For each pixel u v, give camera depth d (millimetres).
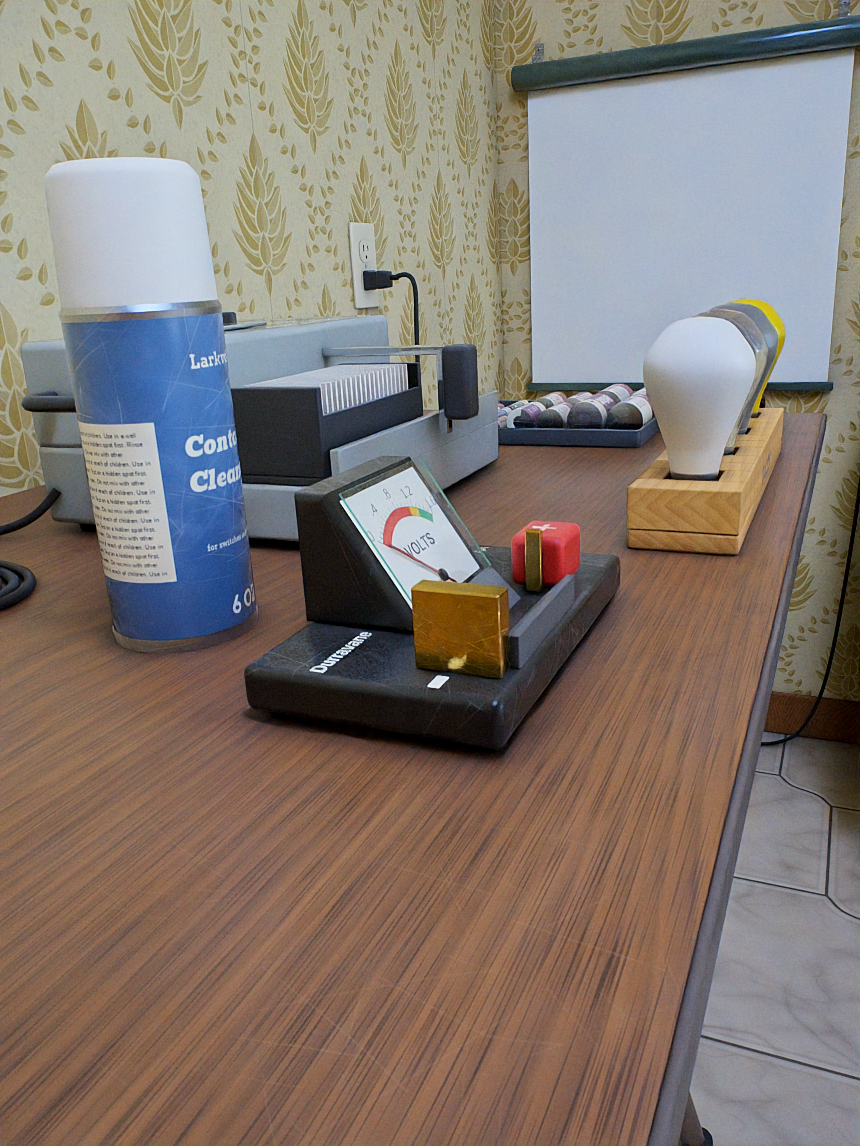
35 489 764
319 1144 170
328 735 322
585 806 271
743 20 1510
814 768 1719
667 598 436
